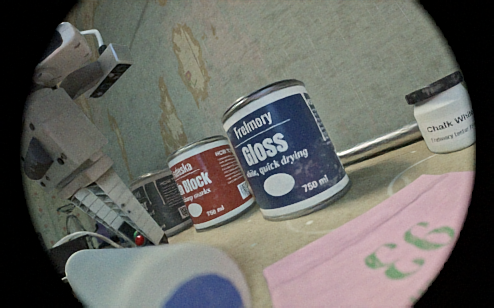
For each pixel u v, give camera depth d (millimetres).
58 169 142
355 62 308
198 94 523
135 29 644
